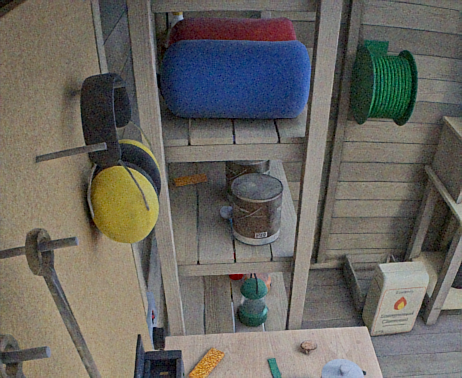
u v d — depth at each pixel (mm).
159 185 579
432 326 2726
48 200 397
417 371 2508
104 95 441
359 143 2419
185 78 1041
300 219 1268
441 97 2235
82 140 508
